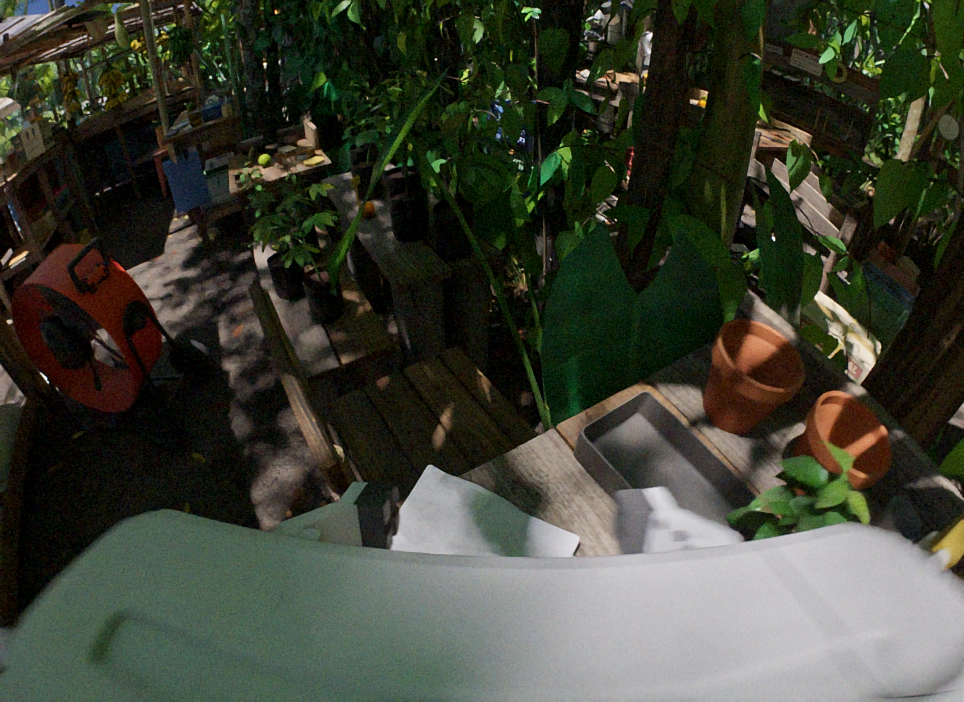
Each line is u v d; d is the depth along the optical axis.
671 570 0.075
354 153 1.418
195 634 0.053
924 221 2.903
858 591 0.055
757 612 0.059
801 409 0.488
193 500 1.182
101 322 0.983
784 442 0.470
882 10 0.317
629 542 0.117
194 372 1.467
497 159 1.297
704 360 0.579
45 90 4.811
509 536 0.381
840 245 0.773
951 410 0.402
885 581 0.053
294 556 0.080
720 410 0.472
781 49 2.576
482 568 0.080
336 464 0.451
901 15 0.291
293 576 0.074
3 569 0.657
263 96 3.500
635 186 0.875
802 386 0.478
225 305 1.926
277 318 0.728
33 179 1.985
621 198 1.296
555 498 0.431
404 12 1.422
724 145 0.763
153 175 3.718
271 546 0.082
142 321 1.127
